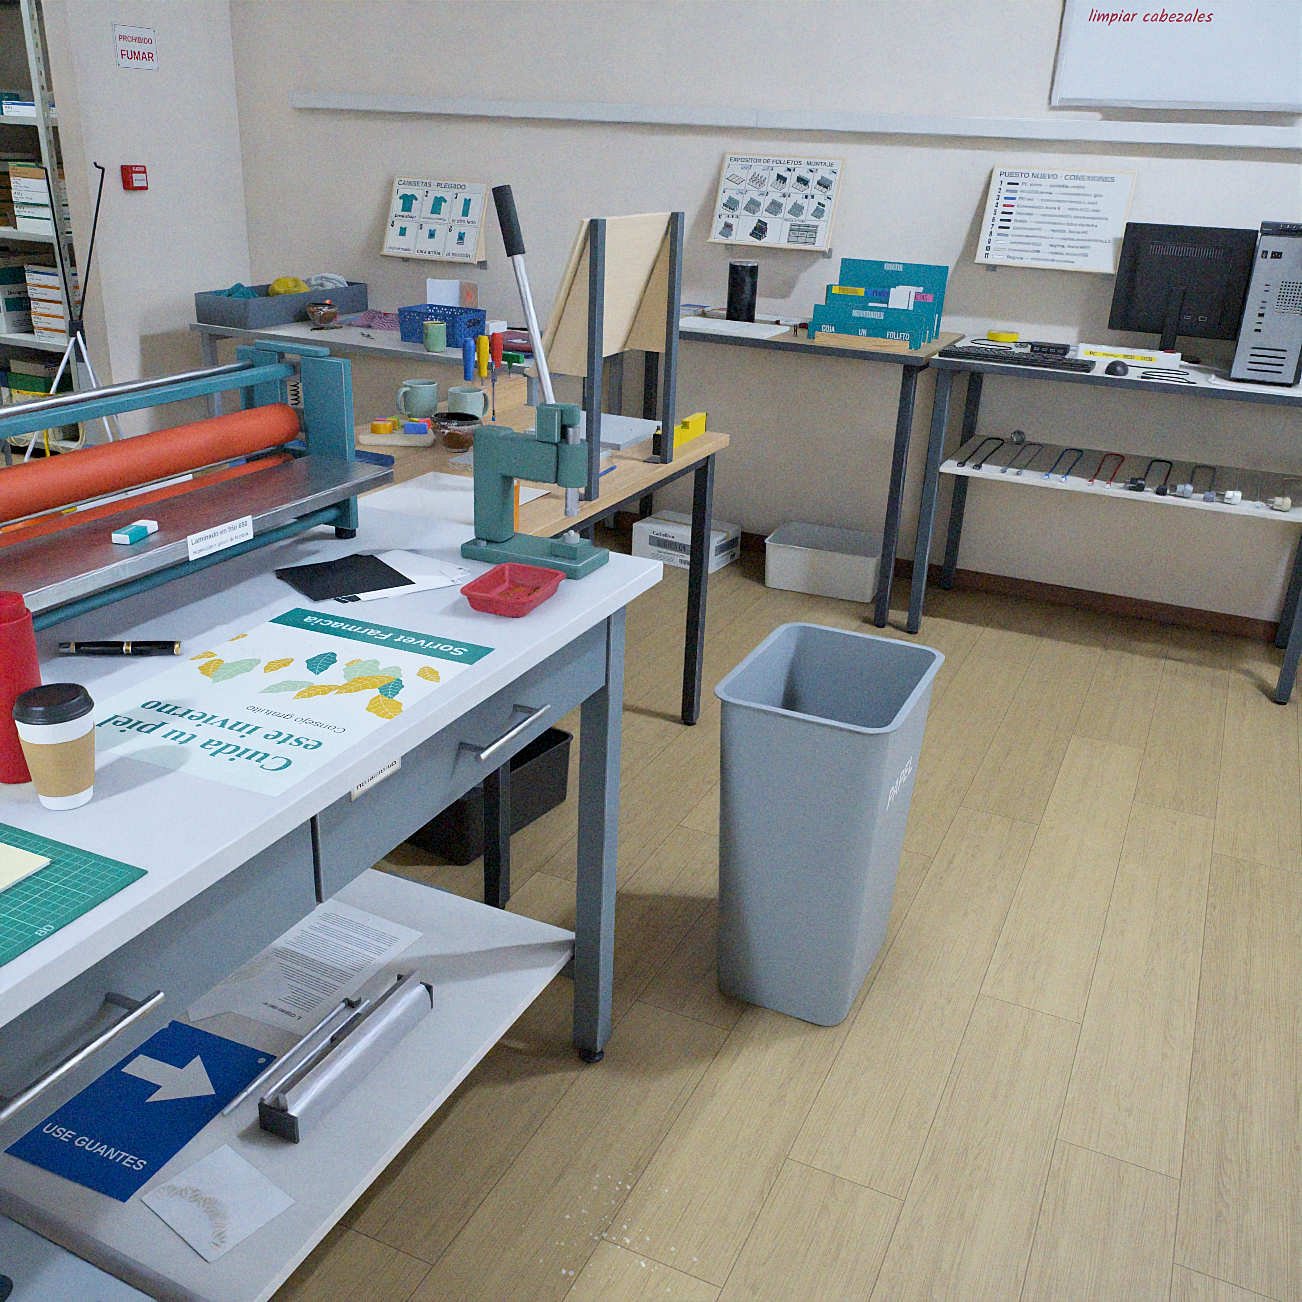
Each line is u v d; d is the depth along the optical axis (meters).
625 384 4.944
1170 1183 1.996
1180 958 2.554
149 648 1.484
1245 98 3.778
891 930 2.599
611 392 4.907
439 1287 1.760
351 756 1.277
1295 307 3.873
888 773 2.134
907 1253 1.848
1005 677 3.867
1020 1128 2.092
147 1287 1.475
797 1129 2.067
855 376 4.552
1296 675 3.983
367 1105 1.768
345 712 1.370
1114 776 3.285
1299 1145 2.086
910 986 2.430
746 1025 2.302
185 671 1.452
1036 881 2.797
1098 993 2.436
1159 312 3.920
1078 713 3.643
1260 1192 1.988
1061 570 4.471
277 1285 1.510
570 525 2.482
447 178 4.975
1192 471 3.996
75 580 1.368
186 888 1.077
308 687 1.426
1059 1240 1.882
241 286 4.765
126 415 5.052
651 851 2.844
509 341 4.503
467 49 4.765
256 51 5.149
